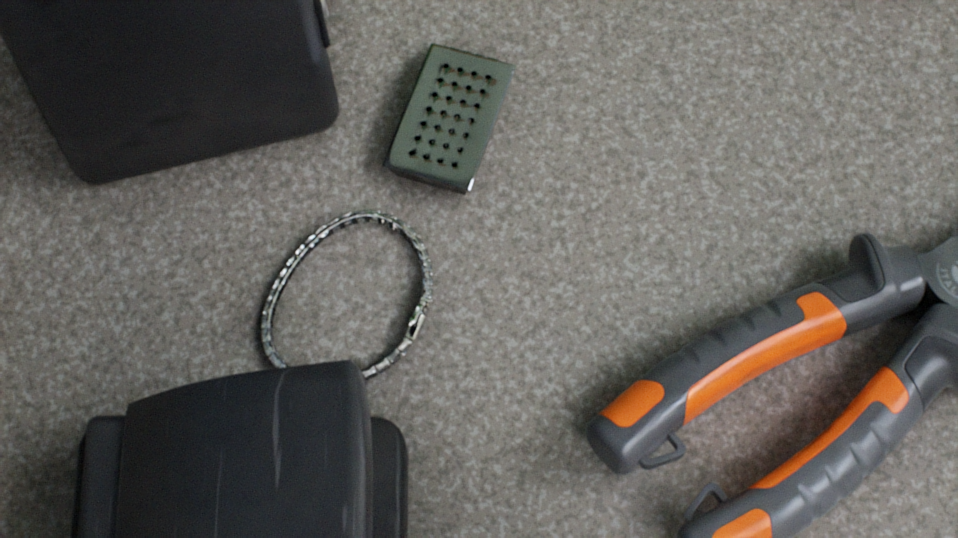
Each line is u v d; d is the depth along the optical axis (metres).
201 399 0.514
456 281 0.590
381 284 0.591
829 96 0.612
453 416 0.570
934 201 0.593
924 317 0.556
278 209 0.605
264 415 0.502
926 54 0.617
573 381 0.573
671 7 0.631
